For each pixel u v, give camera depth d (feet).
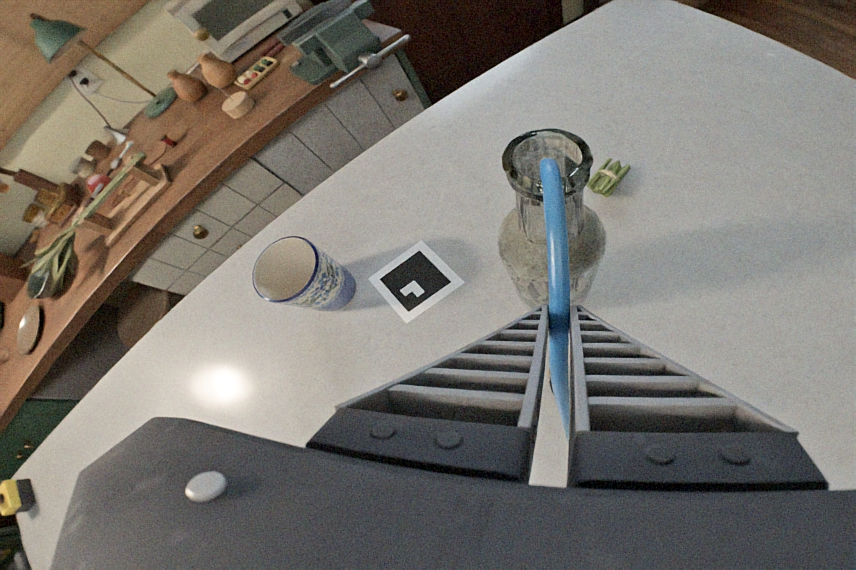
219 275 1.677
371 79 2.352
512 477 0.169
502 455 0.182
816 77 1.072
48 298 2.417
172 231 2.385
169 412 1.526
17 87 2.042
